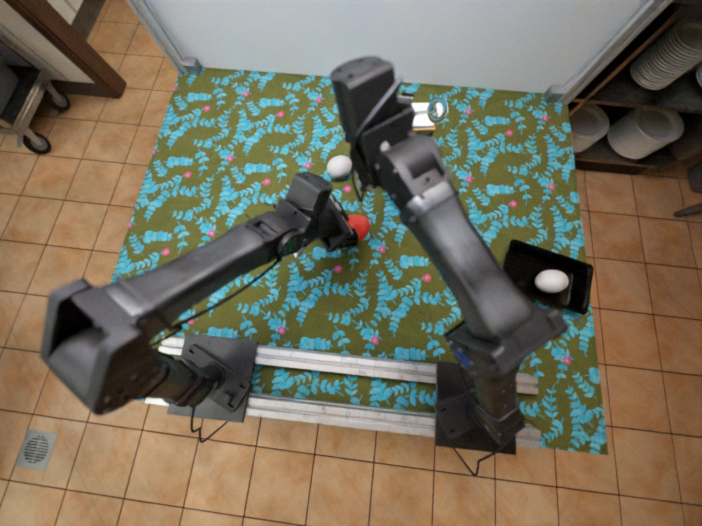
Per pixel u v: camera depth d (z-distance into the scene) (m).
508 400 0.375
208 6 0.680
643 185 1.543
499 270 0.252
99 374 0.213
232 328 0.659
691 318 1.359
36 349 1.338
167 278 0.263
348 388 0.624
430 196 0.253
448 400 0.566
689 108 1.056
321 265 0.697
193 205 0.741
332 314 0.666
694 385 1.279
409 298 0.675
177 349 0.609
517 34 0.671
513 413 0.405
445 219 0.255
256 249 0.336
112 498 1.180
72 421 1.257
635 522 1.147
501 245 0.708
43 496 1.183
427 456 1.214
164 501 1.177
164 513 1.165
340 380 0.628
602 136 1.319
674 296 1.384
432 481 1.190
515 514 1.157
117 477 1.200
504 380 0.330
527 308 0.244
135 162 1.600
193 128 0.804
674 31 0.932
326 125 0.803
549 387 0.622
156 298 0.244
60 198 1.544
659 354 1.318
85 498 1.180
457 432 0.551
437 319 0.662
